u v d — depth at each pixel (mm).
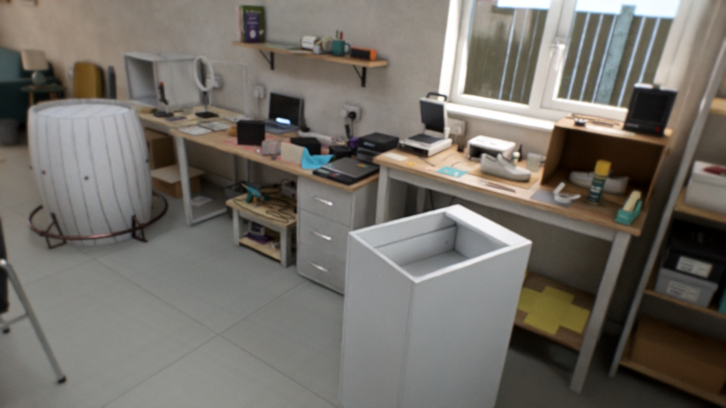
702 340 2315
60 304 2644
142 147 3283
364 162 2831
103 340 2403
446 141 2733
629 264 2555
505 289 1849
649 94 2069
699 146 2228
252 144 3089
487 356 1962
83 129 2933
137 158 3225
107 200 3124
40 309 2594
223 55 3844
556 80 2651
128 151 3145
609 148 2395
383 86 3087
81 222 3130
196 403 2078
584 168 2489
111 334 2446
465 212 2057
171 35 4135
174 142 4396
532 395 2256
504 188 2223
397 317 1633
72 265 3007
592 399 2261
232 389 2163
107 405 2040
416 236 2007
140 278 2923
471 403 2030
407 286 1553
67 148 2932
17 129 5519
